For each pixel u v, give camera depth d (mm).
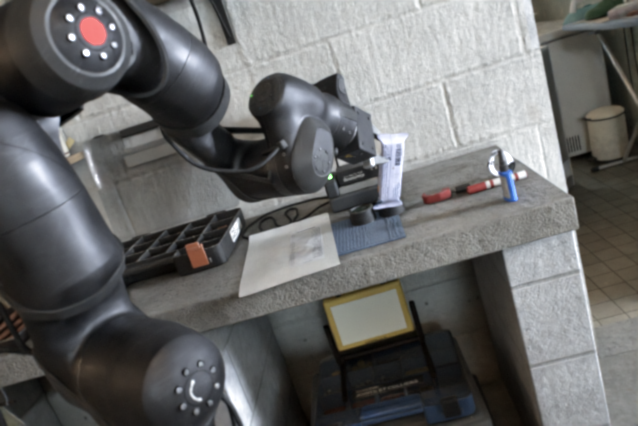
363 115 965
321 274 1123
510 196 1131
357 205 1425
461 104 1559
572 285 1160
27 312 500
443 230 1104
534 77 1534
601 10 2877
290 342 1801
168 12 1507
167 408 489
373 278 1123
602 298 2077
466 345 1787
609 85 3702
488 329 1769
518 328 1210
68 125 1606
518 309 1179
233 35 1513
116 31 496
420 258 1108
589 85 3442
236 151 848
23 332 1239
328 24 1506
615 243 2434
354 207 1310
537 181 1201
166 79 599
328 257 1146
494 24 1496
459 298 1741
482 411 1335
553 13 4293
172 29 612
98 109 1590
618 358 1747
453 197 1272
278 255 1253
